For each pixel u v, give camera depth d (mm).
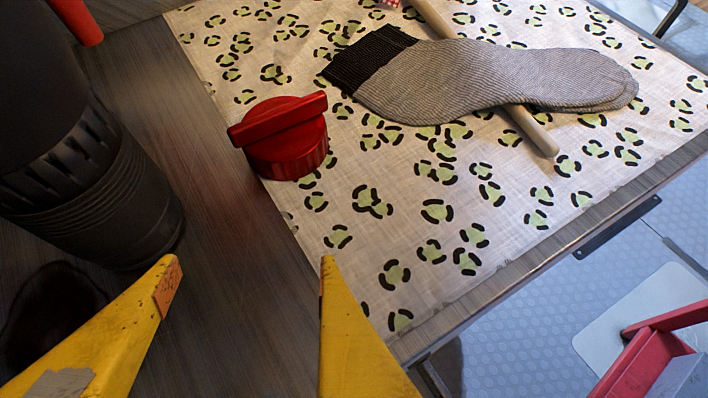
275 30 335
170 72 312
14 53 115
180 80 307
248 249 230
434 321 206
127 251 201
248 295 216
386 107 279
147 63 319
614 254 1216
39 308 214
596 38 319
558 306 1137
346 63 301
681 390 796
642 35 320
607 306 1134
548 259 222
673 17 1616
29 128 129
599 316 1118
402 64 298
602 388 903
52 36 128
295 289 217
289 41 327
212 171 260
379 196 246
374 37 315
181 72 312
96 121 157
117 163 170
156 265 147
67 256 231
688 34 1747
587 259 1210
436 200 243
